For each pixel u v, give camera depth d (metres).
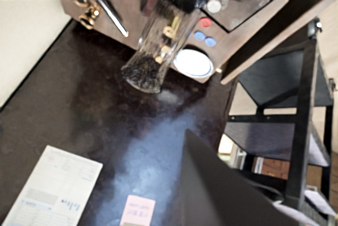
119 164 0.511
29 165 0.454
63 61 0.540
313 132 0.889
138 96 0.576
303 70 0.963
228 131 1.298
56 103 0.506
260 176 0.894
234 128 1.211
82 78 0.543
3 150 0.447
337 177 2.420
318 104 1.412
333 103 1.335
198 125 0.606
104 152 0.508
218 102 0.650
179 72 0.638
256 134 1.168
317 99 1.367
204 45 0.441
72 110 0.513
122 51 0.600
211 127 0.617
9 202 0.425
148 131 0.556
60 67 0.534
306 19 0.320
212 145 0.601
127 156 0.522
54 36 0.548
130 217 0.484
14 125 0.466
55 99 0.508
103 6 0.391
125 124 0.543
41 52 0.525
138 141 0.541
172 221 0.510
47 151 0.471
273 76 1.322
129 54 0.604
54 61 0.533
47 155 0.469
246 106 2.209
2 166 0.439
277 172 2.245
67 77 0.532
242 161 2.389
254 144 1.341
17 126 0.468
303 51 1.054
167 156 0.552
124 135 0.534
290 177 0.764
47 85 0.512
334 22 1.039
